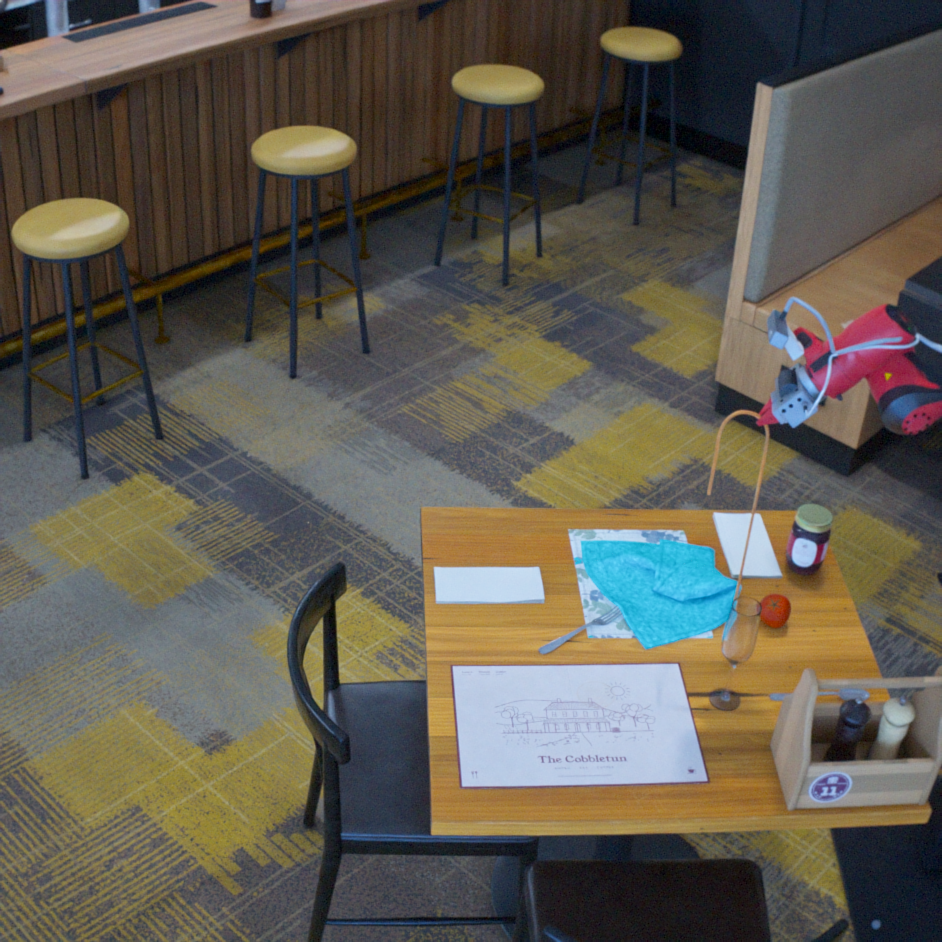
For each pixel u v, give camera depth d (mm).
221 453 4324
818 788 2102
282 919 2858
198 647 3581
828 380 2114
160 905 2887
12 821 3078
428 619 2542
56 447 4358
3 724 3340
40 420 4490
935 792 2867
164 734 3319
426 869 2970
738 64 6071
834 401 4112
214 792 3163
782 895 2870
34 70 4169
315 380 4685
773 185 3973
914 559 3849
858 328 2118
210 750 3275
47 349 4860
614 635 2496
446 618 2544
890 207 4657
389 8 4808
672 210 5883
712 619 2511
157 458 4303
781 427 4329
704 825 2131
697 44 6198
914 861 2908
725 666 2421
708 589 2553
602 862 2404
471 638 2497
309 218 5486
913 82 4375
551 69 6115
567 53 6142
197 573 3834
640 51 5366
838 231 4406
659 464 4263
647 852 2960
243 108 4984
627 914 2299
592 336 4938
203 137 4916
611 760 2236
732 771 2209
